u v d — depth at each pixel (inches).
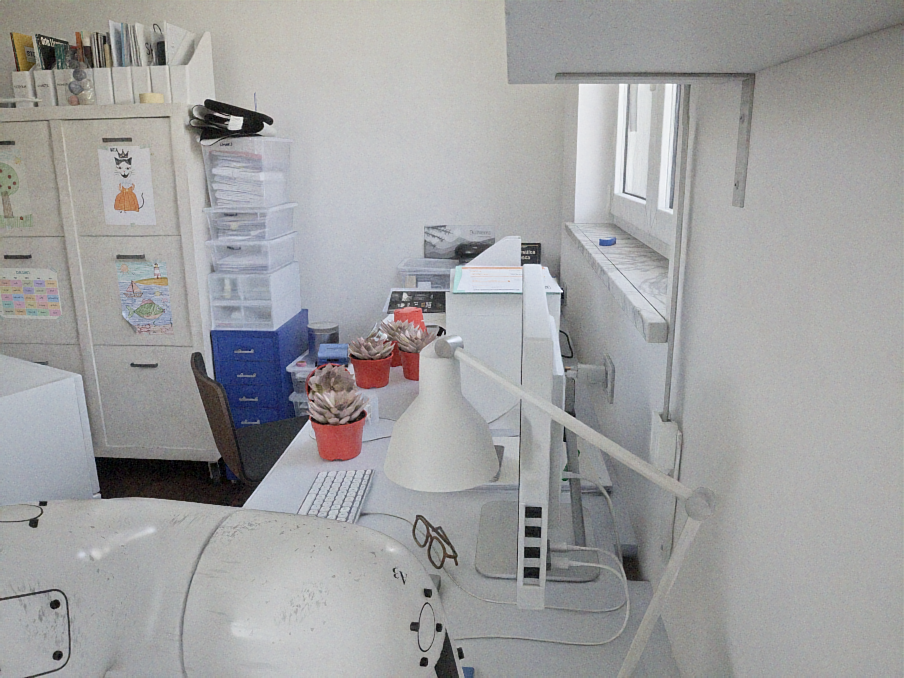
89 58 101.91
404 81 113.62
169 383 110.26
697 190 30.88
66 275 106.68
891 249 14.87
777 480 21.15
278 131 117.16
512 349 59.98
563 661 33.18
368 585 10.28
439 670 11.62
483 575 40.06
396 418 64.60
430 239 119.82
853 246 16.59
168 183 101.75
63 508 9.63
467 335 59.72
